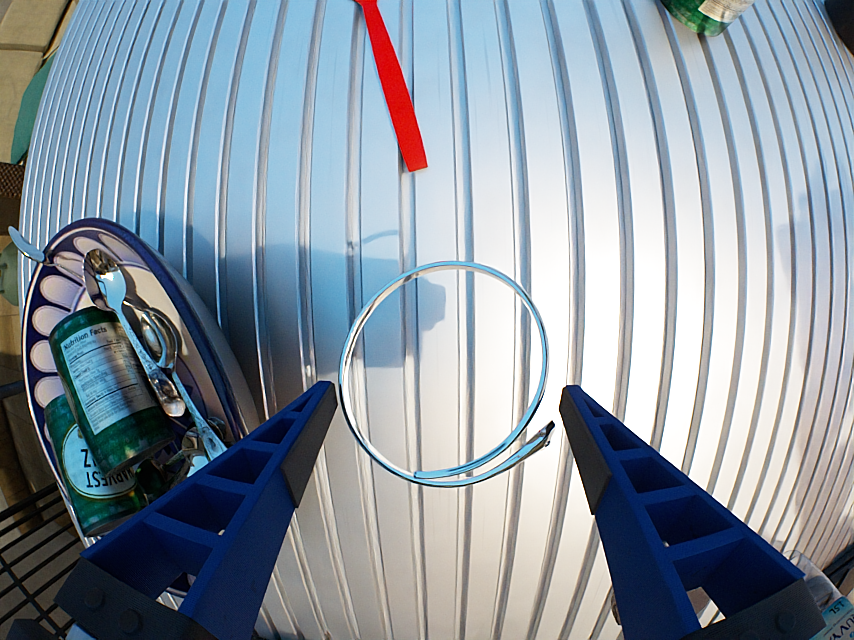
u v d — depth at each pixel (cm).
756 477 20.8
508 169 20.6
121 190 24.4
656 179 19.5
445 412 22.7
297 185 22.1
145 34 21.7
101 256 18.3
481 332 21.9
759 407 20.4
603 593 23.4
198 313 15.7
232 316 23.5
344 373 11.2
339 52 20.6
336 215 22.0
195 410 20.7
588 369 21.5
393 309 22.3
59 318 20.5
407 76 21.6
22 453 150.3
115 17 21.8
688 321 20.4
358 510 24.3
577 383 22.1
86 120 24.0
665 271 20.3
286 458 7.2
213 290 23.5
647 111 19.0
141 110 22.6
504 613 24.5
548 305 21.3
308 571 27.2
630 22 19.0
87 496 16.1
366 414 24.6
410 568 24.6
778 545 21.1
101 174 23.9
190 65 21.7
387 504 24.0
